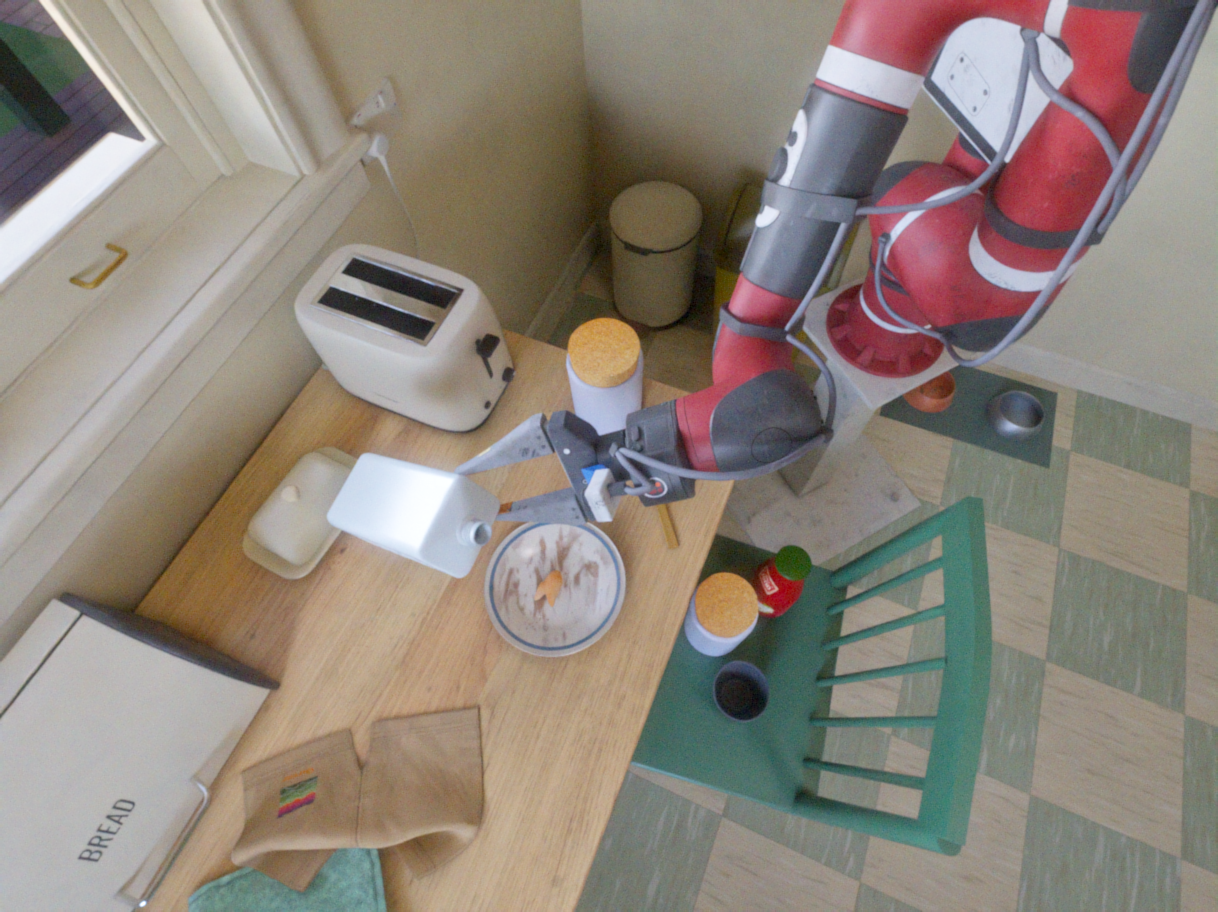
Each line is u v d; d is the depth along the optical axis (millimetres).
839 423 1351
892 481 1720
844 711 1472
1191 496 1696
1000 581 1603
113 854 673
